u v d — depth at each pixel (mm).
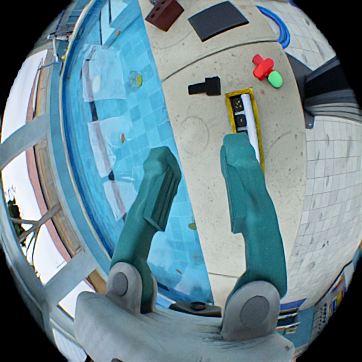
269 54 107
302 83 323
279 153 169
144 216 53
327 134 402
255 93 156
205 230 320
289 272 965
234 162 52
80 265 1494
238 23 98
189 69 196
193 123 237
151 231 58
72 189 1626
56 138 1284
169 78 223
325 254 552
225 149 58
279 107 141
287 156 161
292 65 312
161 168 65
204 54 170
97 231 1814
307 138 568
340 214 381
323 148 473
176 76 214
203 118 223
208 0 89
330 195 492
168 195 66
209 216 297
